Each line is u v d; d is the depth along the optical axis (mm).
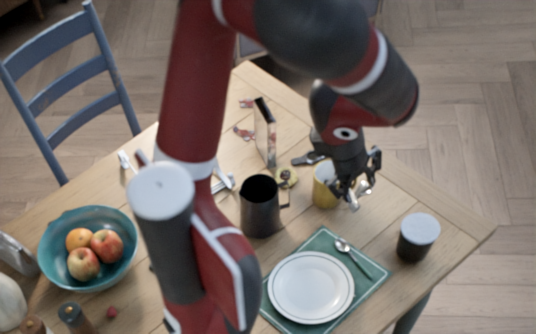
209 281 743
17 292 1266
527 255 2090
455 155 2353
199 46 732
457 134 2405
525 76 2520
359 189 1266
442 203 1341
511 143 2348
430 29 2741
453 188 2274
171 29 2979
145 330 1275
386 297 1241
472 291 2048
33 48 1590
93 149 2627
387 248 1300
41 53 1618
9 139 2727
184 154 848
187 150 842
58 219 1353
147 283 1336
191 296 802
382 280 1256
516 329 1959
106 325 1294
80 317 1147
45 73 2932
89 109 1809
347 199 1273
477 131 2400
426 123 2455
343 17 594
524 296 2014
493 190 2246
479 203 2225
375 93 757
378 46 686
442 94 2526
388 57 718
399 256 1260
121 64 2892
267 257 1330
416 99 895
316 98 998
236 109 1575
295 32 599
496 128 2396
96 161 2589
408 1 2862
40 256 1311
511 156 2316
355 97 756
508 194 2229
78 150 2636
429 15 2791
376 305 1234
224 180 1439
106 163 1537
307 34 596
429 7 2820
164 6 3083
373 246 1308
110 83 2832
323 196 1334
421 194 1361
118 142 2630
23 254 1309
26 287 1372
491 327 1973
